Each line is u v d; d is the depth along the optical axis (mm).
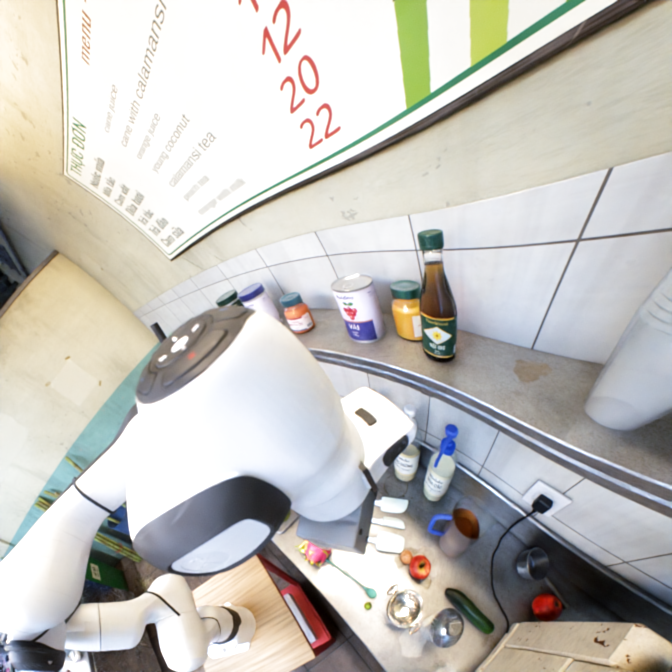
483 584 250
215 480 117
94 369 1599
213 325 81
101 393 1724
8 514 1966
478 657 185
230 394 82
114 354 1586
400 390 412
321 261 288
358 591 534
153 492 131
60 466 1929
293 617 639
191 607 532
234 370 76
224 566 163
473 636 221
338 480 129
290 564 1483
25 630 237
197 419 91
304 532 217
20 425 1612
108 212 463
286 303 380
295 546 695
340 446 114
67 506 259
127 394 1803
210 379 78
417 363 214
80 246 812
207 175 198
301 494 140
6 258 1735
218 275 574
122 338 1535
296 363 80
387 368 249
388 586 475
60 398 1626
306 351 87
